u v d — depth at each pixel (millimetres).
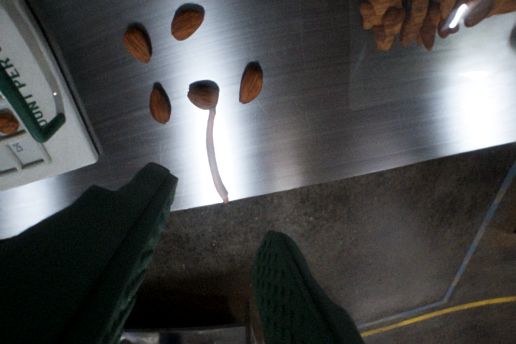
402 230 1614
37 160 186
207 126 180
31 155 183
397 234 1630
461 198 1501
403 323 2350
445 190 1457
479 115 189
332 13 152
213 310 1981
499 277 2044
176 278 1760
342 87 177
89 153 186
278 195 1412
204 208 1441
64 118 168
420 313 2279
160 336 1820
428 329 2507
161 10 147
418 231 1633
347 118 189
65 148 182
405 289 2005
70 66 159
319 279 1819
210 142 188
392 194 1447
